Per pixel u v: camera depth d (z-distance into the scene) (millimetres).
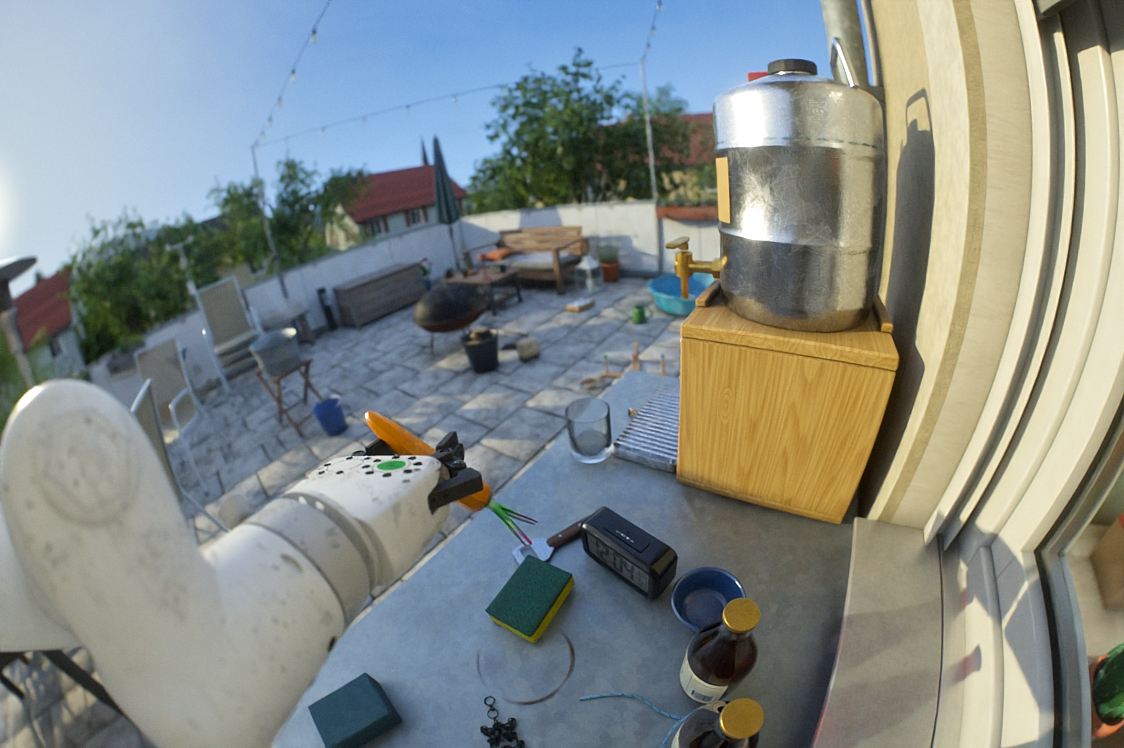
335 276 4869
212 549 101
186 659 52
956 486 288
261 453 2224
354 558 152
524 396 2619
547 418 2349
